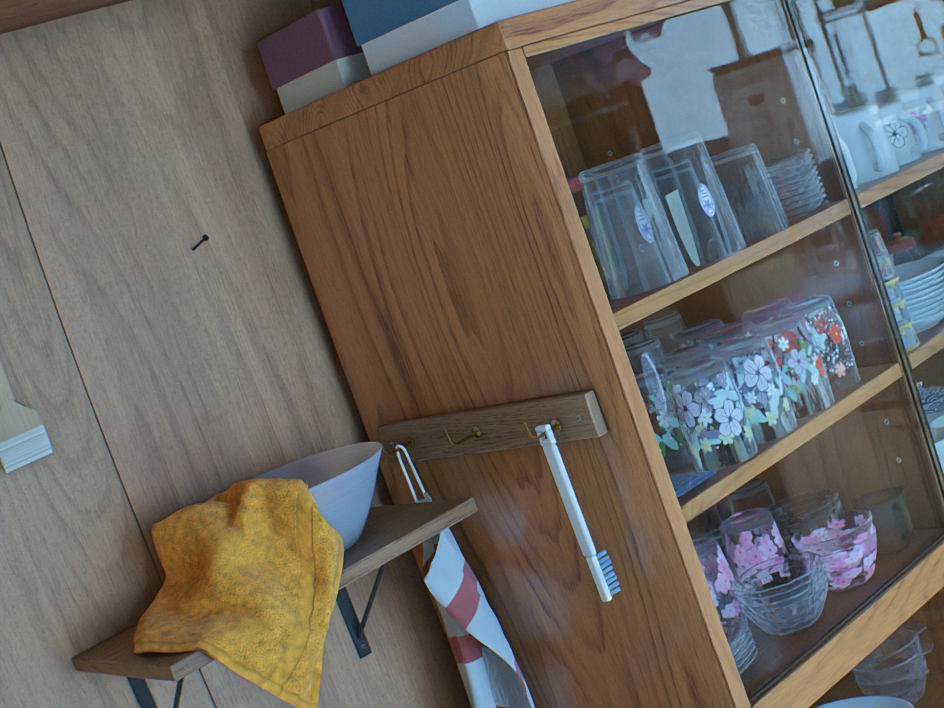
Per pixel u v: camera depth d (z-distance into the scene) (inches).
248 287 67.00
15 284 58.58
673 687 62.29
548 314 59.51
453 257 61.79
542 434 59.66
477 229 60.40
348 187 64.46
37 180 59.87
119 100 63.23
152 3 64.97
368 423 68.97
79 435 59.86
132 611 60.41
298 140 65.56
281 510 57.54
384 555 59.98
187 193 65.26
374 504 70.40
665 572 60.28
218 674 62.93
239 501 57.72
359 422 70.45
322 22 62.95
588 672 65.29
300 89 65.58
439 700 71.36
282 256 68.56
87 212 61.47
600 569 60.67
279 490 57.77
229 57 67.73
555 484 62.51
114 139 62.84
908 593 69.73
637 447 58.93
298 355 68.49
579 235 57.75
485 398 63.41
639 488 59.60
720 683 60.50
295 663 55.12
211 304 65.46
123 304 62.22
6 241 58.50
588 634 64.43
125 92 63.49
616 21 60.76
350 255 65.84
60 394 59.47
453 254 61.73
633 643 62.87
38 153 60.04
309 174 65.82
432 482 67.48
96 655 57.04
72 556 58.78
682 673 61.67
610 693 64.88
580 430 59.66
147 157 63.96
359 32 61.57
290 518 57.43
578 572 63.46
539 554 64.61
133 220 63.09
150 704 60.16
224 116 67.17
